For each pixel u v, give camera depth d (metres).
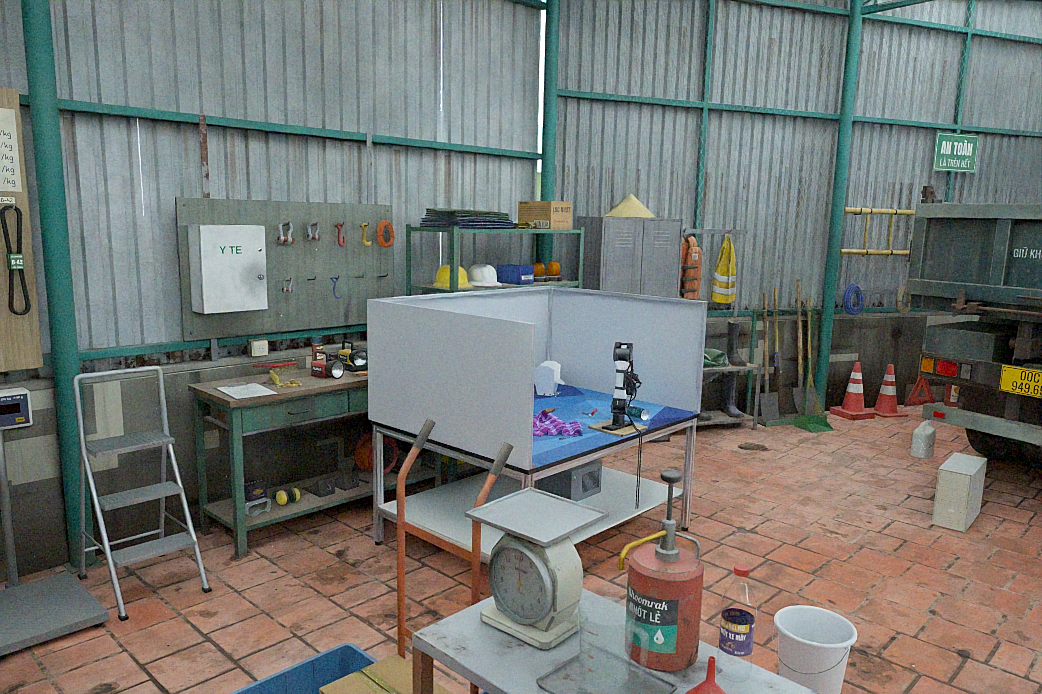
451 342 3.552
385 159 5.008
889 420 7.156
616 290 5.871
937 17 7.076
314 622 3.386
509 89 5.742
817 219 7.095
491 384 3.405
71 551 3.810
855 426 6.911
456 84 5.342
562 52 5.987
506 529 1.658
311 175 4.634
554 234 6.203
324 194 4.735
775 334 6.951
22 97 3.461
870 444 6.355
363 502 4.807
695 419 4.375
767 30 6.589
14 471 3.646
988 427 4.882
